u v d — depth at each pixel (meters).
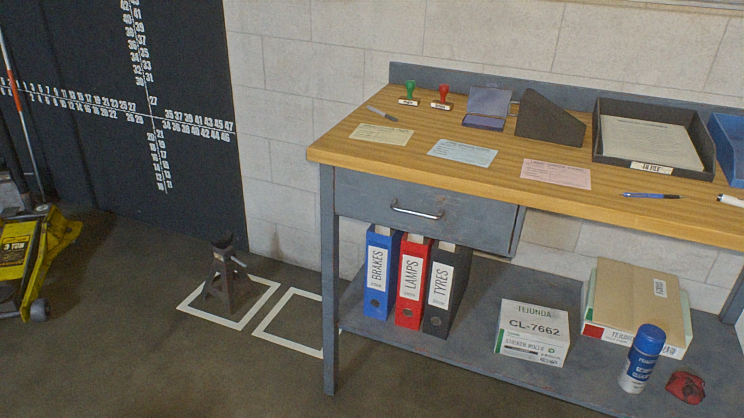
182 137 2.228
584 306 1.603
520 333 1.432
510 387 1.783
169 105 2.170
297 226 2.232
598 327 1.532
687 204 1.063
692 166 1.180
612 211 1.037
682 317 1.484
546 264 1.853
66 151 2.576
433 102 1.516
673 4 1.300
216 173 2.251
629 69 1.460
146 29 2.030
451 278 1.415
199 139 2.196
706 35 1.354
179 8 1.925
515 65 1.573
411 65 1.668
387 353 1.902
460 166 1.188
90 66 2.240
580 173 1.169
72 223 2.432
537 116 1.305
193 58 2.009
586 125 1.354
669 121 1.430
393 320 1.597
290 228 2.253
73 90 2.351
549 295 1.723
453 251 1.454
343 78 1.816
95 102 2.333
